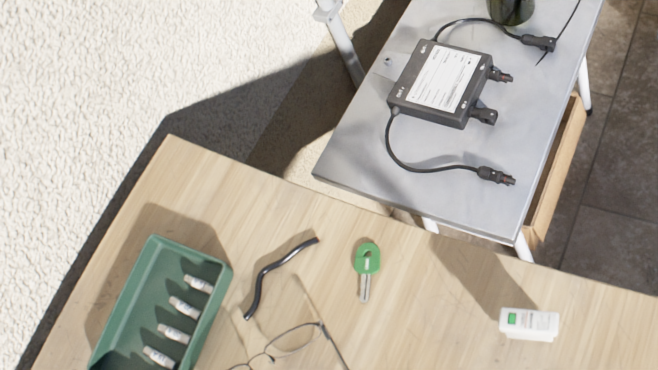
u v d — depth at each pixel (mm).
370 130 892
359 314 487
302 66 900
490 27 1010
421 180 842
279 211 545
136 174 603
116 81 554
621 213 1341
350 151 871
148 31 586
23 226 455
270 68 822
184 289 490
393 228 536
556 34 999
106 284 490
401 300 495
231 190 557
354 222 539
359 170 852
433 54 939
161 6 597
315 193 557
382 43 1140
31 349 466
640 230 1315
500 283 505
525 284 504
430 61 931
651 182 1385
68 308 472
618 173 1401
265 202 550
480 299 496
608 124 1482
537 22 1015
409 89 900
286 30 840
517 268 513
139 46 577
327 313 486
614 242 1300
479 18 1014
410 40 997
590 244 1298
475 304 494
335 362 460
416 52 943
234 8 720
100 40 523
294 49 870
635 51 1617
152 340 458
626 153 1433
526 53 976
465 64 926
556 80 943
